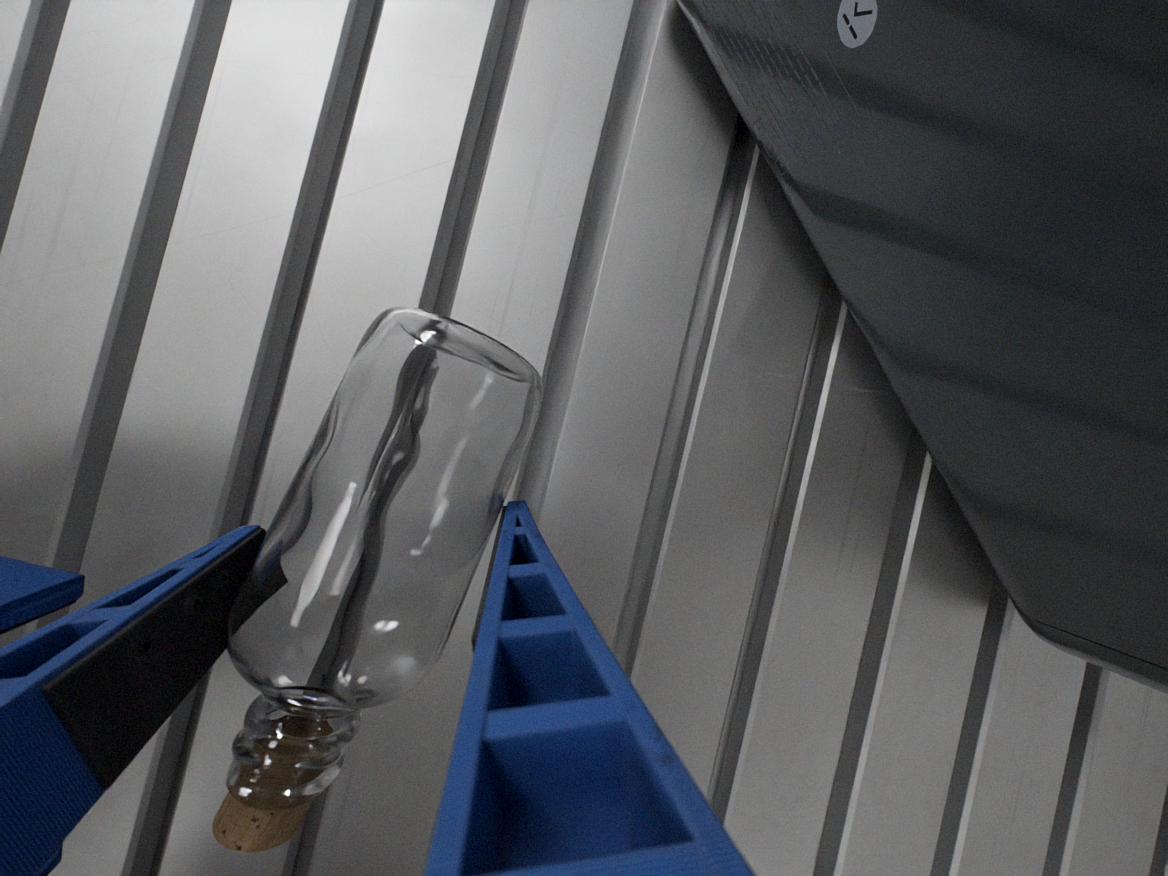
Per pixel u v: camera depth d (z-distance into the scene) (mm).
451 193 149
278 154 143
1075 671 168
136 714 62
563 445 151
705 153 156
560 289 151
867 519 161
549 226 151
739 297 157
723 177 157
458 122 148
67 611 146
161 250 148
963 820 165
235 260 142
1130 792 170
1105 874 169
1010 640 165
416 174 147
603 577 152
